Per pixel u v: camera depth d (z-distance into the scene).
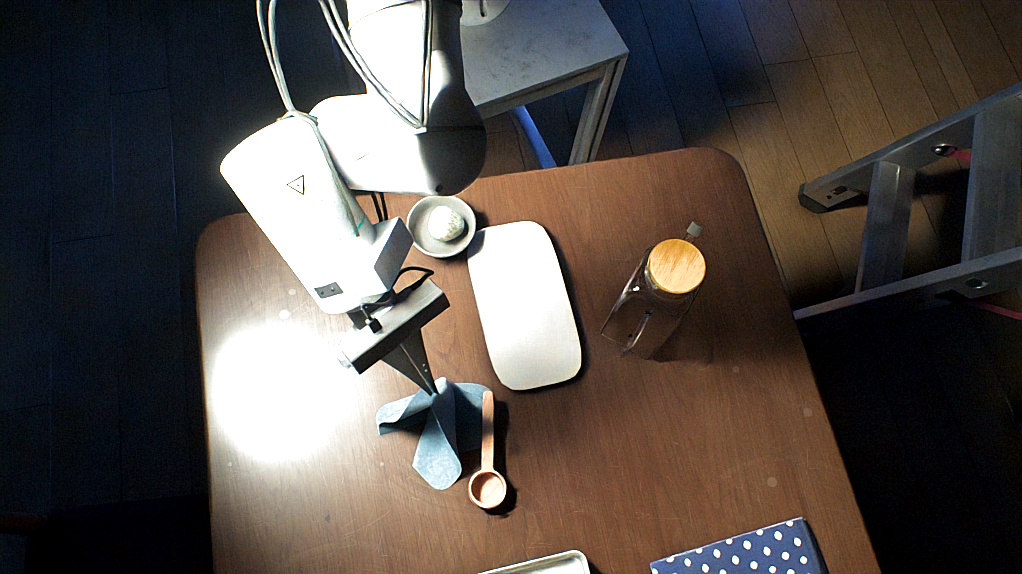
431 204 1.156
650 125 2.148
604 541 1.023
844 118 2.196
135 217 1.957
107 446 1.755
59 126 2.036
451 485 1.037
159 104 2.077
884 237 1.736
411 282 1.136
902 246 1.730
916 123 2.205
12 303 1.859
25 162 1.993
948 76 2.271
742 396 1.105
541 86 1.317
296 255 0.772
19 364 1.809
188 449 1.764
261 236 1.148
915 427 1.886
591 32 1.348
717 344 1.131
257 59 2.147
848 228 2.071
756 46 2.267
